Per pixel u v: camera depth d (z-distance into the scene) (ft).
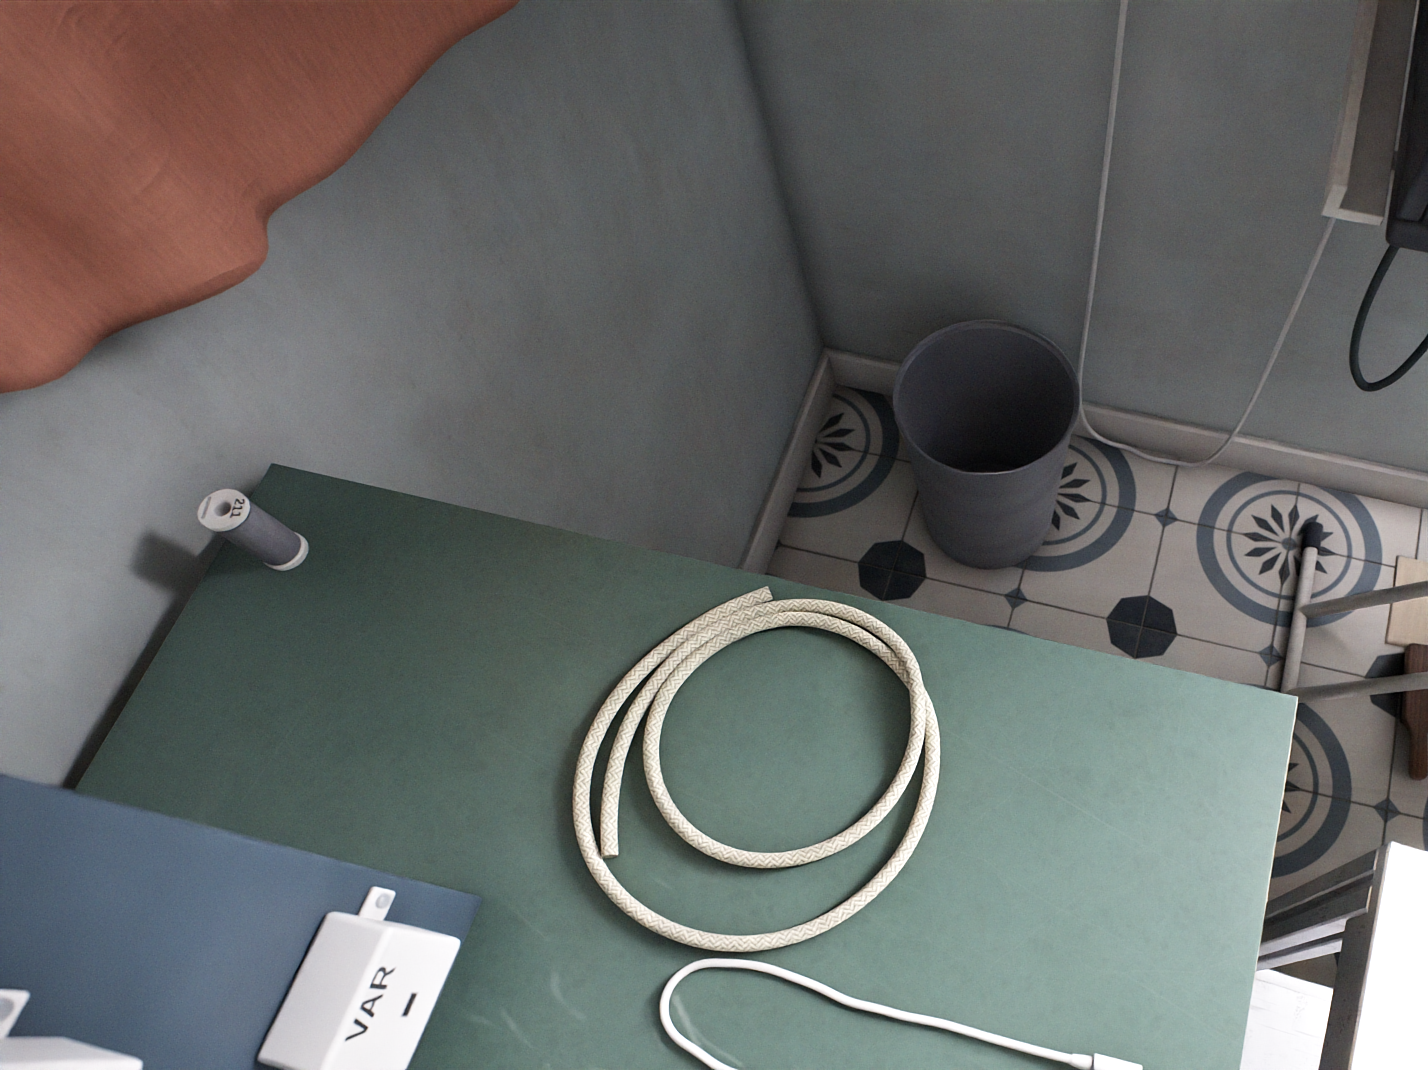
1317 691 4.093
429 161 2.034
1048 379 3.973
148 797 1.537
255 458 1.798
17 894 0.804
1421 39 1.512
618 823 1.528
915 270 4.015
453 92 2.054
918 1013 1.434
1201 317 3.870
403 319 2.065
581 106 2.474
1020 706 1.601
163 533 1.659
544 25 2.275
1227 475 4.686
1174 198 3.377
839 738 1.580
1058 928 1.478
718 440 3.734
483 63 2.117
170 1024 0.981
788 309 4.108
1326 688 4.061
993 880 1.502
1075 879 1.503
